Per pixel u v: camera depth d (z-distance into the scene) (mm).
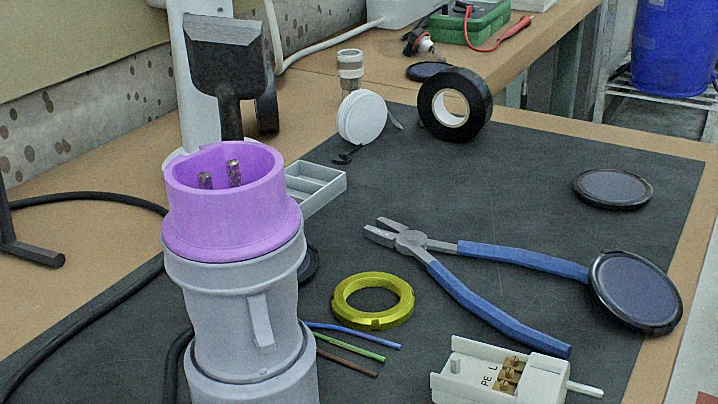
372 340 420
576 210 548
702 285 1890
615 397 375
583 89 2553
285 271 272
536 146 653
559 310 441
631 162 618
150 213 569
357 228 535
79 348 423
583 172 587
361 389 386
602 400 373
